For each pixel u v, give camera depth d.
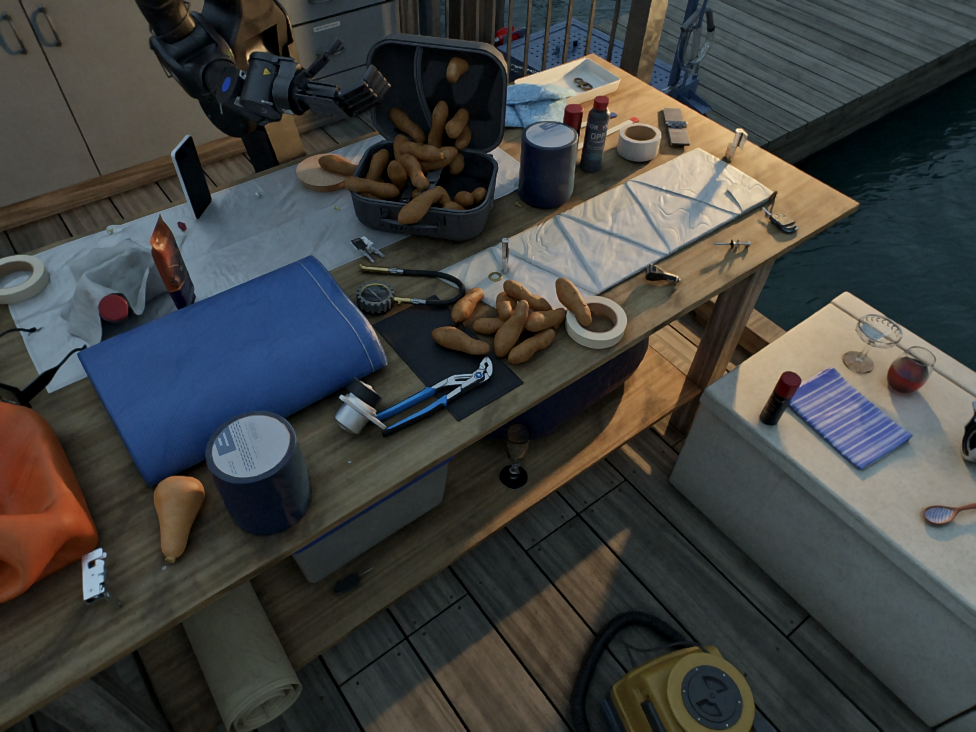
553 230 1.524
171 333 1.167
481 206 1.424
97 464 1.112
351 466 1.121
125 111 2.607
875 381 1.706
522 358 1.248
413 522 1.677
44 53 2.356
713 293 1.418
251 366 1.140
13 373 1.228
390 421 1.182
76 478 1.095
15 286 1.332
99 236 1.472
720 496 1.856
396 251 1.470
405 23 3.072
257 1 1.553
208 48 1.503
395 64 1.530
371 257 1.448
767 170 1.703
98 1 2.346
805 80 3.624
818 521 1.603
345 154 1.699
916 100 4.344
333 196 1.588
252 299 1.224
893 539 1.431
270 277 1.264
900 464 1.550
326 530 1.059
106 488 1.085
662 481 2.028
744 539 1.856
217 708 1.401
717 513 1.901
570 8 2.506
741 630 1.753
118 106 2.582
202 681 1.433
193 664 1.454
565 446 1.832
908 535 1.437
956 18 4.141
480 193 1.455
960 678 1.478
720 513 1.890
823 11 4.176
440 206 1.453
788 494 1.642
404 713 1.606
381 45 1.479
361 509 1.085
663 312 1.372
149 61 2.552
